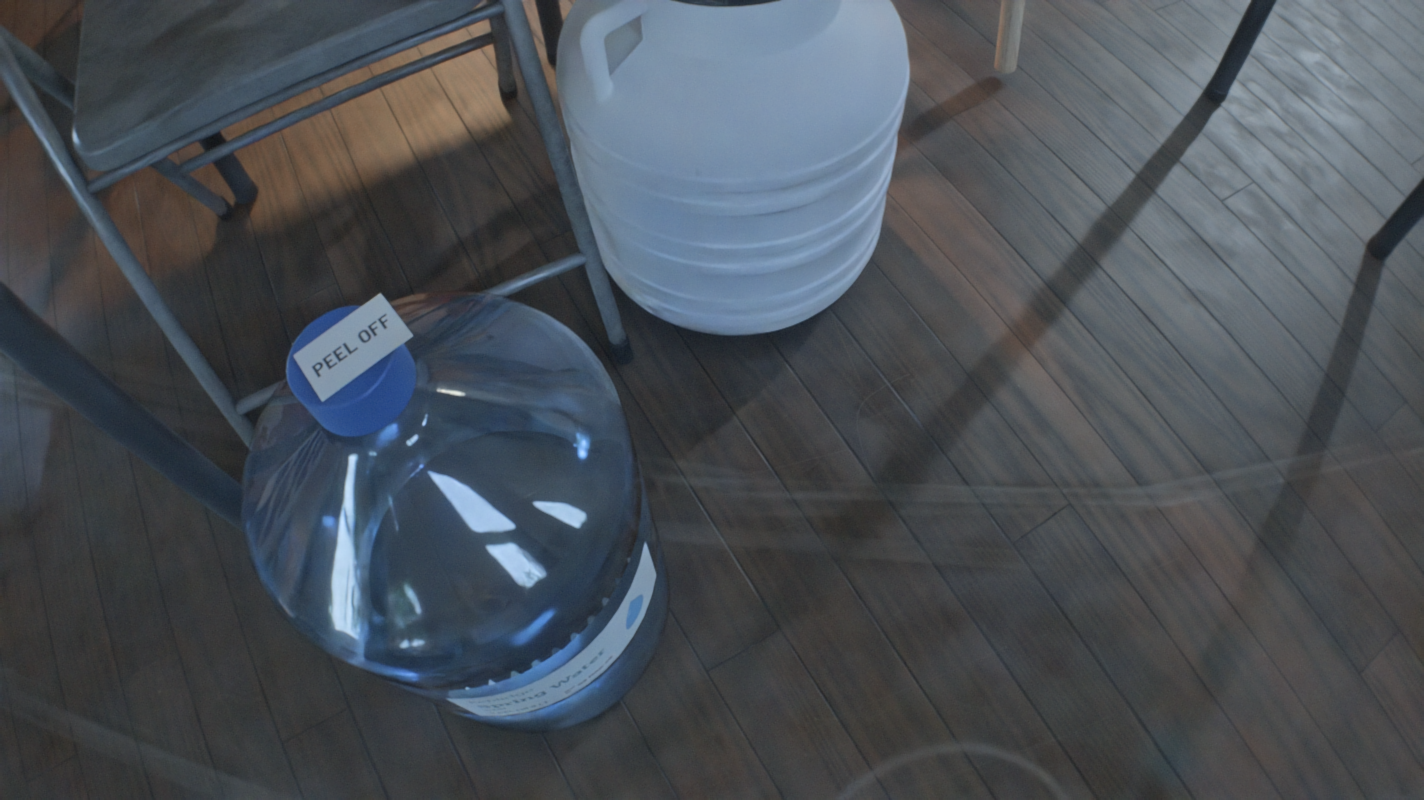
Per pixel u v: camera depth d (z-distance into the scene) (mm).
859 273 937
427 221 1065
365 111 1173
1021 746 748
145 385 976
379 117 1164
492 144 1122
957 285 983
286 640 823
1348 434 871
